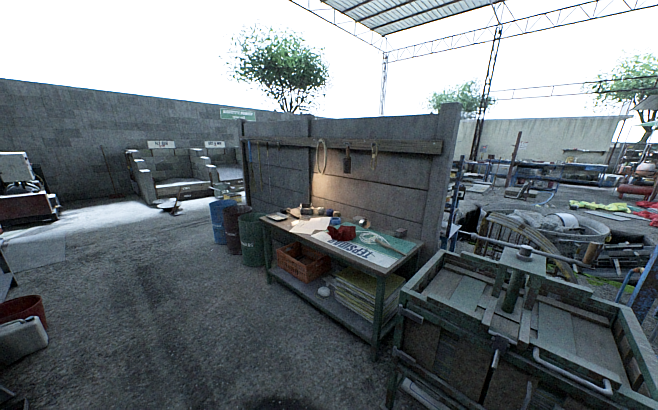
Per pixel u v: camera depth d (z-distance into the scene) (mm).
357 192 2388
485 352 968
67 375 1571
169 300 2305
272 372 1625
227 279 2665
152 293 2400
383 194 2185
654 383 731
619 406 718
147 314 2119
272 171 3354
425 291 1281
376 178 2192
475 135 11793
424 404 1282
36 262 2904
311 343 1862
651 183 6757
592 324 1075
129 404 1412
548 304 1180
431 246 1941
